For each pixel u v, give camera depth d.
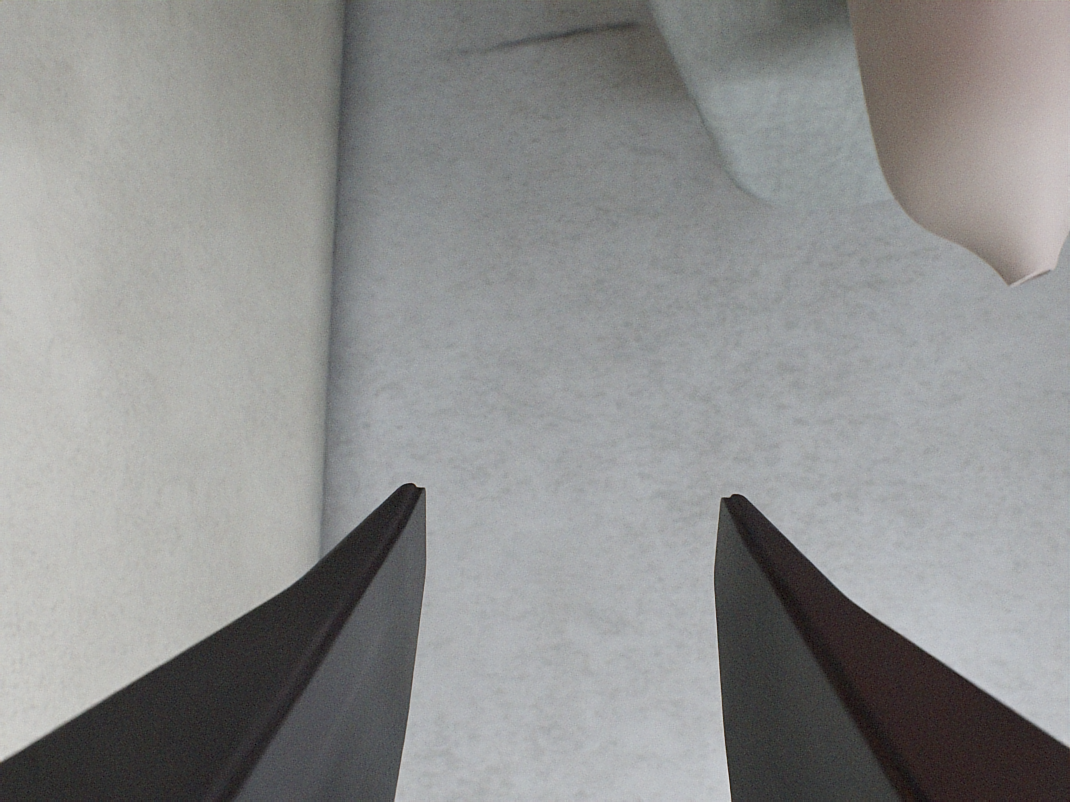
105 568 0.442
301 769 0.063
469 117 0.800
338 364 0.741
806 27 0.442
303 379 0.688
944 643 0.607
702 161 0.752
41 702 0.392
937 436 0.652
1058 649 0.596
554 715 0.629
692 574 0.646
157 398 0.498
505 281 0.743
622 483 0.674
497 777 0.621
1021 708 0.588
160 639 0.481
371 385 0.730
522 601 0.657
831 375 0.677
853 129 0.525
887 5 0.333
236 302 0.597
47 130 0.431
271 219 0.660
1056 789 0.055
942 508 0.635
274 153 0.675
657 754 0.611
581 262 0.738
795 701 0.075
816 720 0.069
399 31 0.842
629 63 0.794
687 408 0.686
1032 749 0.059
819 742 0.069
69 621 0.414
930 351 0.672
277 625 0.070
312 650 0.067
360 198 0.789
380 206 0.784
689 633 0.633
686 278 0.720
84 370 0.441
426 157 0.793
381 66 0.832
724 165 0.564
